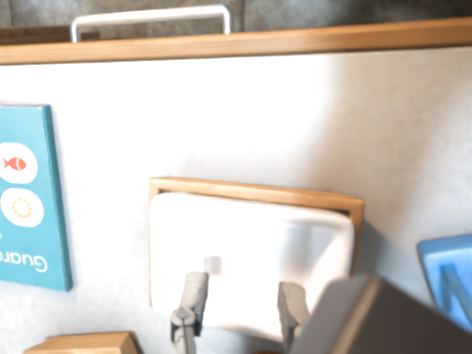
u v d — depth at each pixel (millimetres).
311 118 262
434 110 239
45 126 321
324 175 270
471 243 240
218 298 283
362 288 82
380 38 237
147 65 288
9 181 349
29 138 329
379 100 246
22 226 359
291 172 276
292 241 264
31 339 412
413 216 259
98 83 305
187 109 288
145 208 323
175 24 1044
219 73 273
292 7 944
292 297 217
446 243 248
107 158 321
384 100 246
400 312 78
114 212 334
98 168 327
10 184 350
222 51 268
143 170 314
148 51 285
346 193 268
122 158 317
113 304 362
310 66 254
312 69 254
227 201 251
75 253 360
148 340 361
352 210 235
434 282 249
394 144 251
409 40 233
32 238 359
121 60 296
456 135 239
